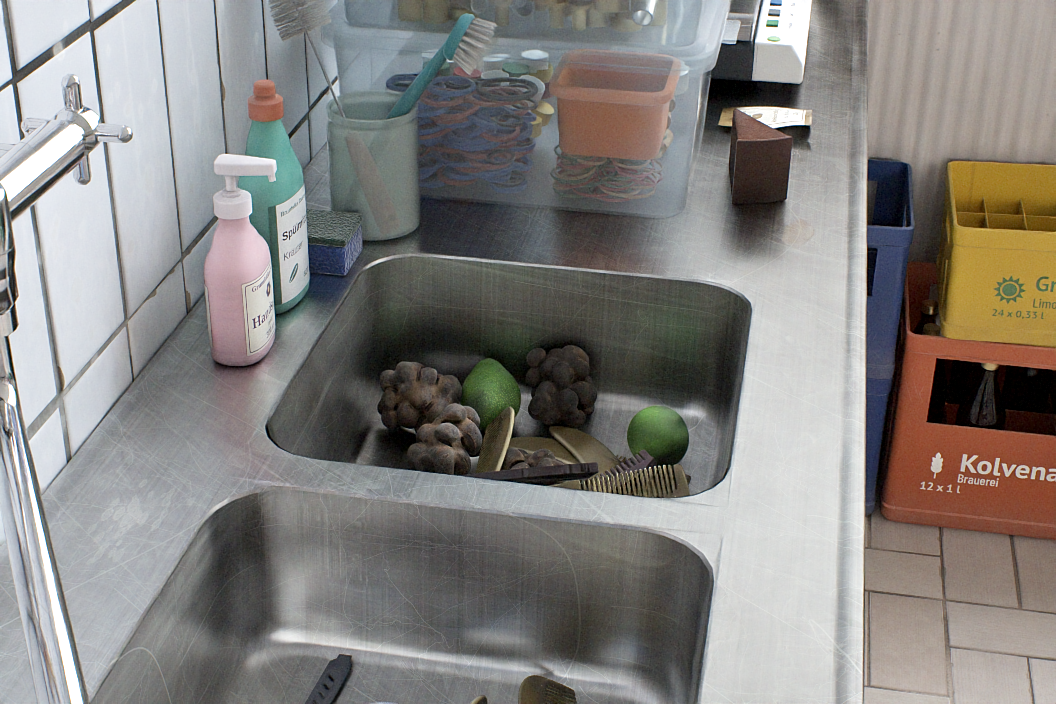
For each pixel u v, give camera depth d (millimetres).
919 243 3015
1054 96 2840
